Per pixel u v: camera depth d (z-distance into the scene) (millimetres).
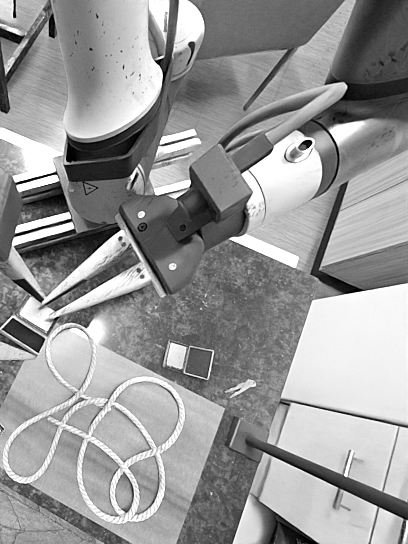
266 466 952
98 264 215
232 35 956
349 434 727
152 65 164
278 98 1340
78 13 130
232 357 407
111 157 198
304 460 293
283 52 1392
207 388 399
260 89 1225
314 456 781
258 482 952
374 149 126
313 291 424
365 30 104
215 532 364
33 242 412
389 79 108
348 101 123
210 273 432
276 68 1139
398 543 538
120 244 202
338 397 795
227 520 366
